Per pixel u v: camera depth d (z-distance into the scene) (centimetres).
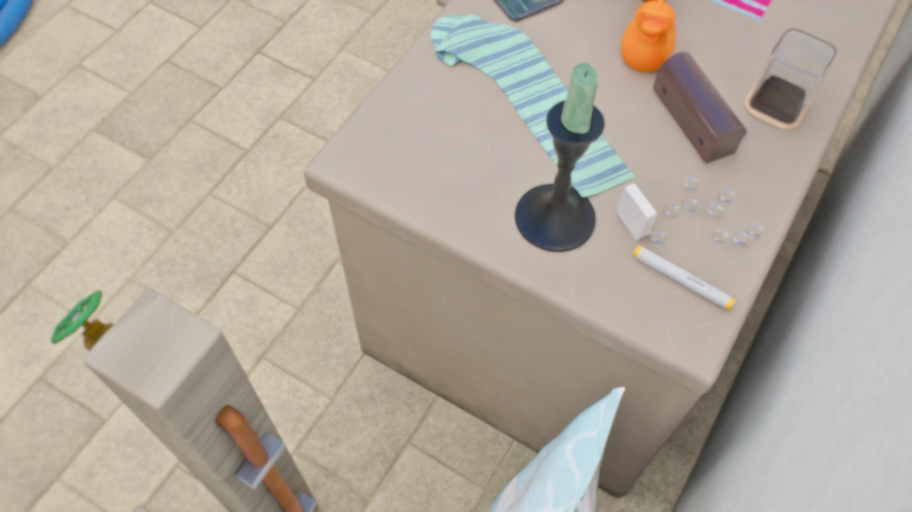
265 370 145.8
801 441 72.8
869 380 61.8
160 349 75.1
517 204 97.7
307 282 154.7
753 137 103.8
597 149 102.3
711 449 127.5
